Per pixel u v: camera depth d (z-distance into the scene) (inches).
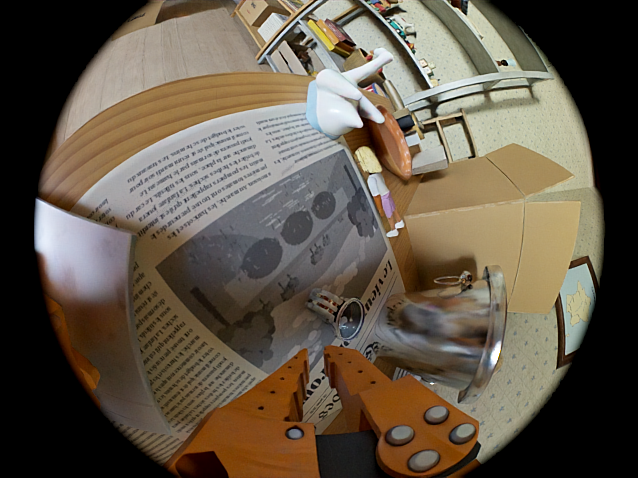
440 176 17.25
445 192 13.02
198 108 3.73
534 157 6.50
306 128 6.77
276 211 5.48
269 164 5.44
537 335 6.14
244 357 4.09
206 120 3.96
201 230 3.89
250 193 4.91
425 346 5.93
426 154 16.94
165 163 3.20
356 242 8.26
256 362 4.30
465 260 11.05
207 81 3.78
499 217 7.85
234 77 4.49
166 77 19.84
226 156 4.42
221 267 4.16
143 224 2.79
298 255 5.89
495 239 8.61
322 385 5.89
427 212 11.66
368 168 8.41
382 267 9.87
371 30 27.31
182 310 3.23
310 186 6.61
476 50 11.52
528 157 7.36
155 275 2.90
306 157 6.62
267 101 5.51
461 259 11.28
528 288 6.79
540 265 5.55
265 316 4.82
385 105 15.24
